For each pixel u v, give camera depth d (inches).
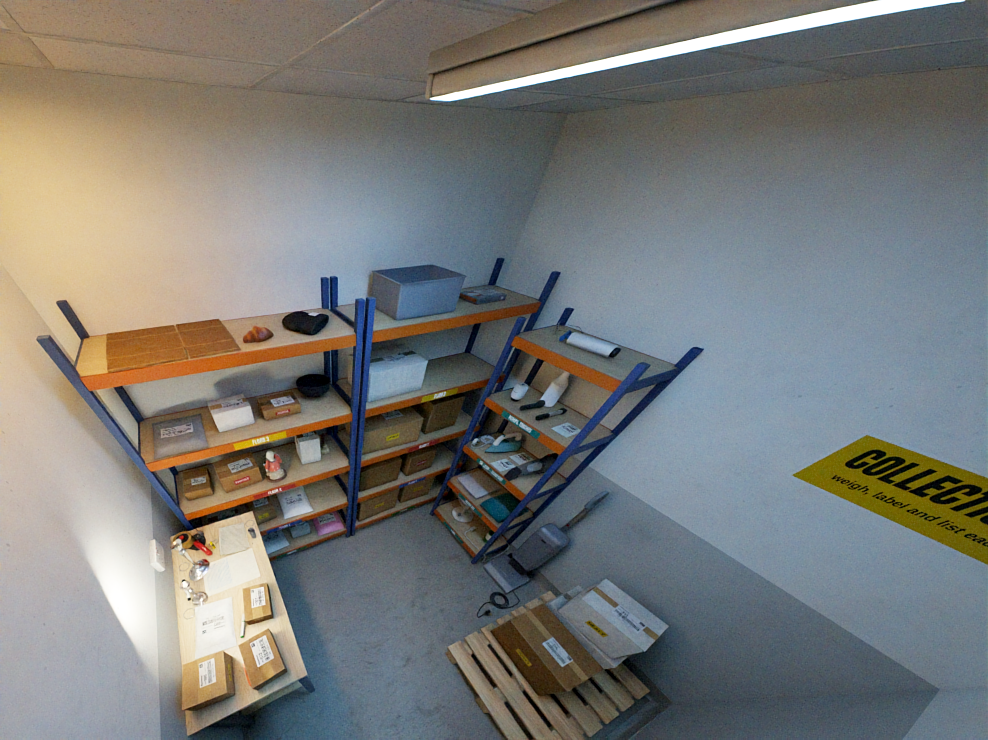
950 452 35.95
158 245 45.45
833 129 35.97
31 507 29.63
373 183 50.88
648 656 74.29
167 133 38.70
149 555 52.09
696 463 55.08
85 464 42.43
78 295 45.80
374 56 26.94
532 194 63.45
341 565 101.25
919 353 35.68
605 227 55.90
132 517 51.06
